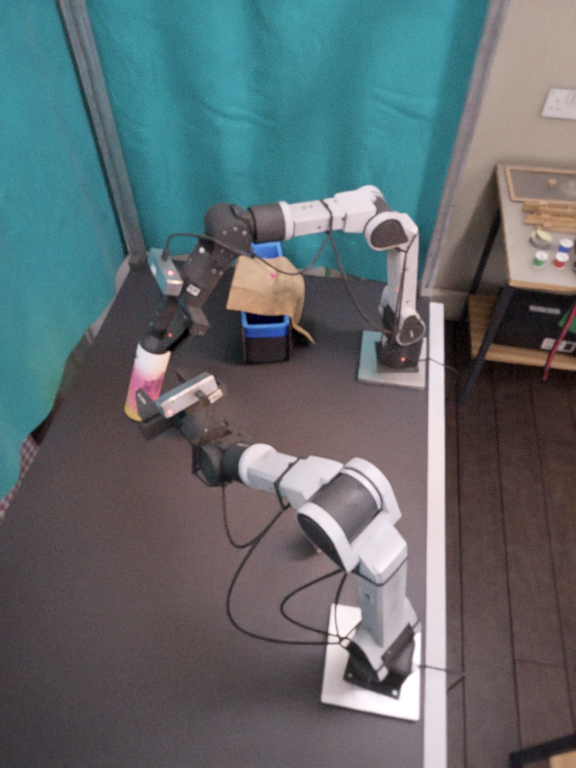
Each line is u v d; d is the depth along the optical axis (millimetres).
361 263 1413
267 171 1271
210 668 887
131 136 1249
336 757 815
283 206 855
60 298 1199
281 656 898
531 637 1710
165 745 824
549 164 1925
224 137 1205
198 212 1400
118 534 1022
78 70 1131
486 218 2124
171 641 911
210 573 979
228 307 1180
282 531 1026
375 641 730
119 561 992
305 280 1441
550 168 1917
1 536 1019
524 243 1670
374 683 857
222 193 1315
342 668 873
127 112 1207
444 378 2326
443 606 949
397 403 1204
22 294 1062
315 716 847
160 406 816
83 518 1041
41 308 1144
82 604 946
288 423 1171
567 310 2099
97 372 1254
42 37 1011
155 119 1219
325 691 853
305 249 1418
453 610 1758
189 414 857
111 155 1250
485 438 2146
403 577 654
